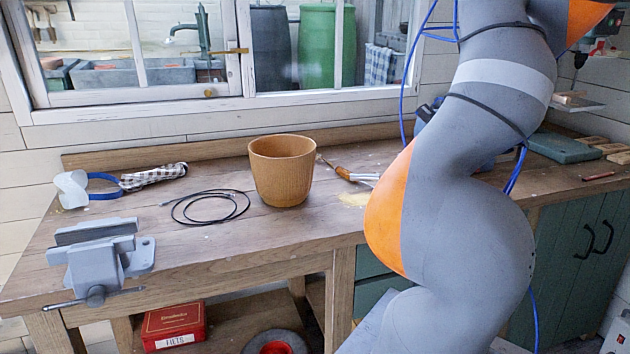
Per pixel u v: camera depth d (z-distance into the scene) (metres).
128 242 0.733
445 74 1.634
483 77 0.518
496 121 0.509
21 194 1.254
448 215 0.486
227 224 1.015
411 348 0.577
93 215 1.044
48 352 0.867
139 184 1.172
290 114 1.464
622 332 1.418
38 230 0.976
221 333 1.513
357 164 1.385
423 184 0.520
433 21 1.515
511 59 0.506
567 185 1.261
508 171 1.354
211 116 1.364
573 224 1.345
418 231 0.500
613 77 1.593
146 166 1.335
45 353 0.865
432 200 0.504
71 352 0.887
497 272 0.471
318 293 1.723
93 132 1.253
